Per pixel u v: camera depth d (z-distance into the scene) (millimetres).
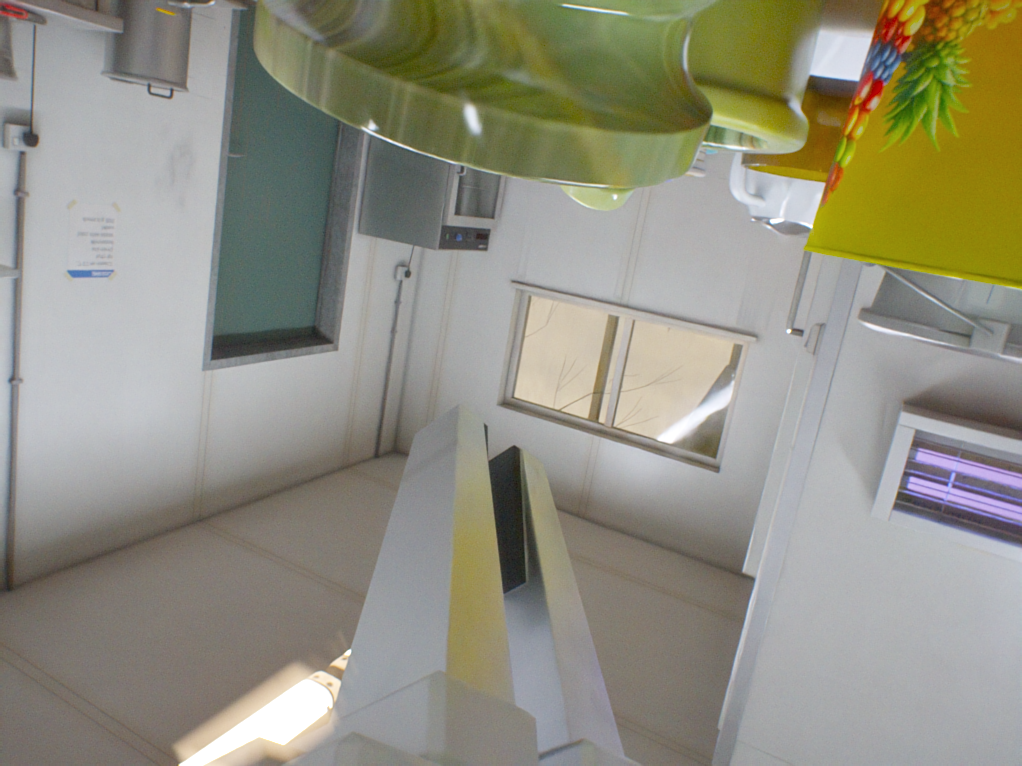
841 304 1867
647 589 4207
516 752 100
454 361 5336
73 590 3324
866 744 1961
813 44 234
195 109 3486
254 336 4372
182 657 3014
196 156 3552
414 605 120
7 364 3026
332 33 114
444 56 111
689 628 3875
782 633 2027
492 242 5092
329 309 4742
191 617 3276
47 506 3328
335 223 4644
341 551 4054
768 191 603
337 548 4078
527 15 110
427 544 128
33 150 2866
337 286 4692
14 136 2796
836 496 1926
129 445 3621
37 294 3061
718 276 4441
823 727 2006
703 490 4627
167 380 3721
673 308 4584
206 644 3117
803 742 2035
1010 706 1801
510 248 5036
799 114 229
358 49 112
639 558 4572
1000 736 1818
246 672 2990
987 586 1795
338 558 3976
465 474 139
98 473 3511
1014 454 1689
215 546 3888
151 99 3285
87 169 3115
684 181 4468
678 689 3353
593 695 127
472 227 4718
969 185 172
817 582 1971
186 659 3006
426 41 111
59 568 3455
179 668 2949
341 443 5082
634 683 3342
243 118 3929
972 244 172
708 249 4450
